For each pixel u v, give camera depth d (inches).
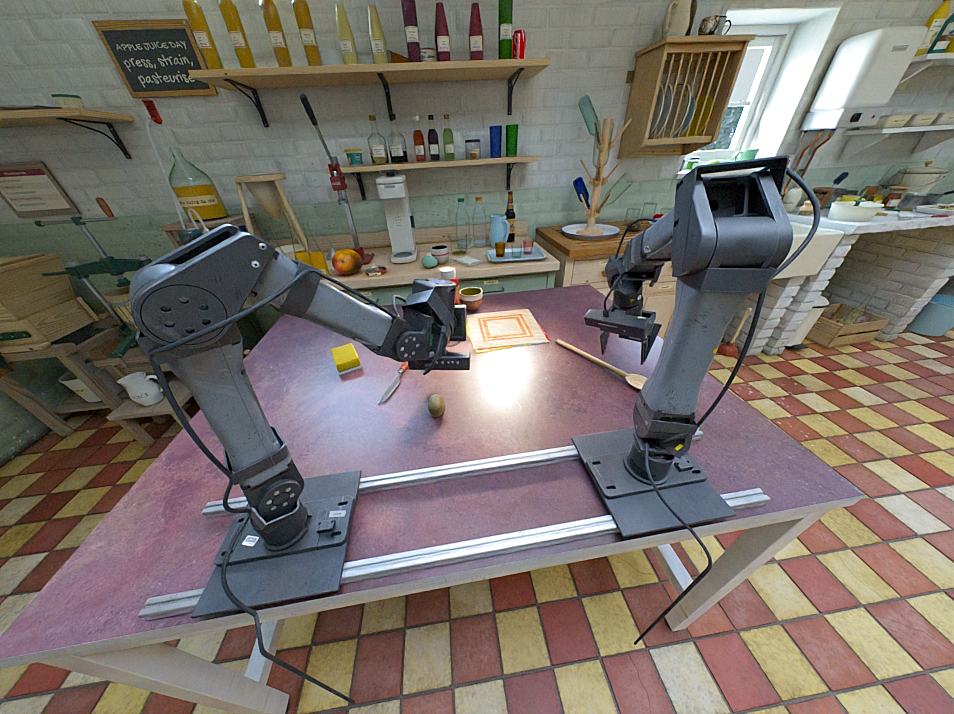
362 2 51.92
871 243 87.01
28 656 15.09
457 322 24.27
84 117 49.83
